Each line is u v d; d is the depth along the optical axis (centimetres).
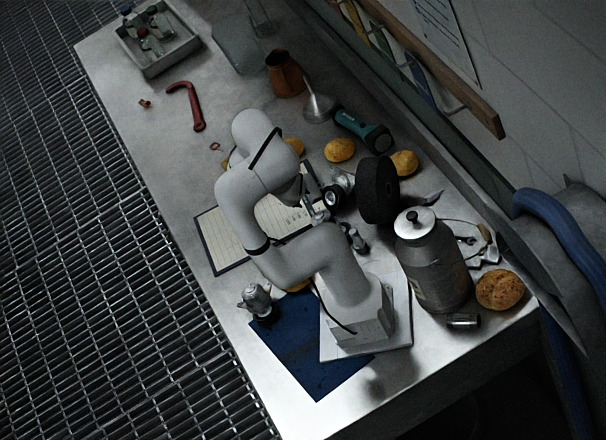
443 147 244.9
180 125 302.1
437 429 298.9
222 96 302.8
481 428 278.4
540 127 169.6
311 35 304.7
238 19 323.0
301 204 264.9
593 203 159.7
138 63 319.8
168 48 326.8
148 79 321.6
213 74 310.7
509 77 168.9
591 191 161.6
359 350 231.9
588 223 158.1
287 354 240.1
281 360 239.7
